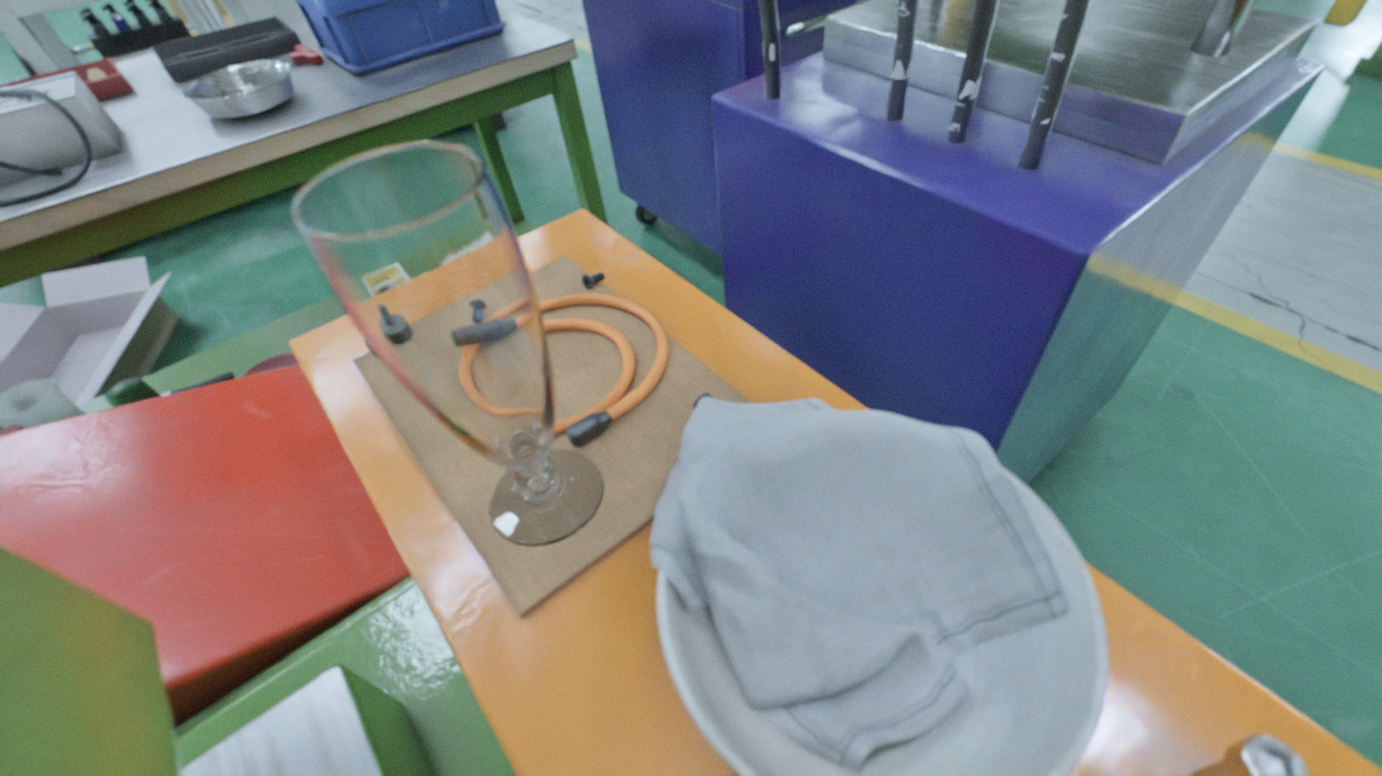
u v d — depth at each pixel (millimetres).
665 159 1754
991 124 802
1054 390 881
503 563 297
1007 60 791
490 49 1067
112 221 832
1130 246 698
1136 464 1367
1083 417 1253
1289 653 1082
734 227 1059
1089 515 1289
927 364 865
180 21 2525
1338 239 1867
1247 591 1161
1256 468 1341
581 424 338
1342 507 1266
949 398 866
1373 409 1429
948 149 763
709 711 207
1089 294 697
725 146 960
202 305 2000
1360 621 1111
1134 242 700
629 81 1687
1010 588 237
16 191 801
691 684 206
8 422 1164
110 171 825
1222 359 1564
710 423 273
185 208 875
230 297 2021
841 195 822
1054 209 659
